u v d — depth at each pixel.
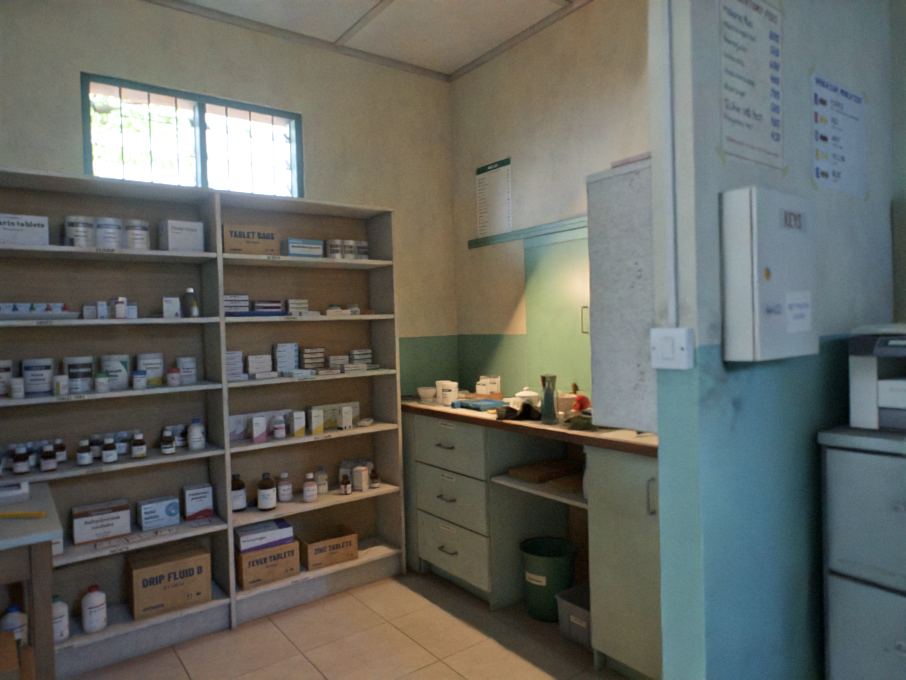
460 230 3.700
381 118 3.441
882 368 1.493
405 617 2.728
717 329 1.296
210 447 2.700
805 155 1.546
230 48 2.938
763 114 1.413
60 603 2.336
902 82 1.877
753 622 1.385
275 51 3.072
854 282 1.730
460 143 3.668
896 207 1.902
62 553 2.338
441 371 3.690
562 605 2.496
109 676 2.327
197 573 2.607
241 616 2.719
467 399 3.215
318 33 3.135
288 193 3.190
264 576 2.790
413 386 3.568
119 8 2.653
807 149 1.553
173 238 2.607
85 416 2.567
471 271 3.628
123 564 2.652
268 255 2.767
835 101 1.651
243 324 2.966
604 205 1.478
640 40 2.627
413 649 2.455
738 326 1.271
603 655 2.284
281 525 2.906
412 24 3.072
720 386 1.302
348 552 3.043
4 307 2.355
